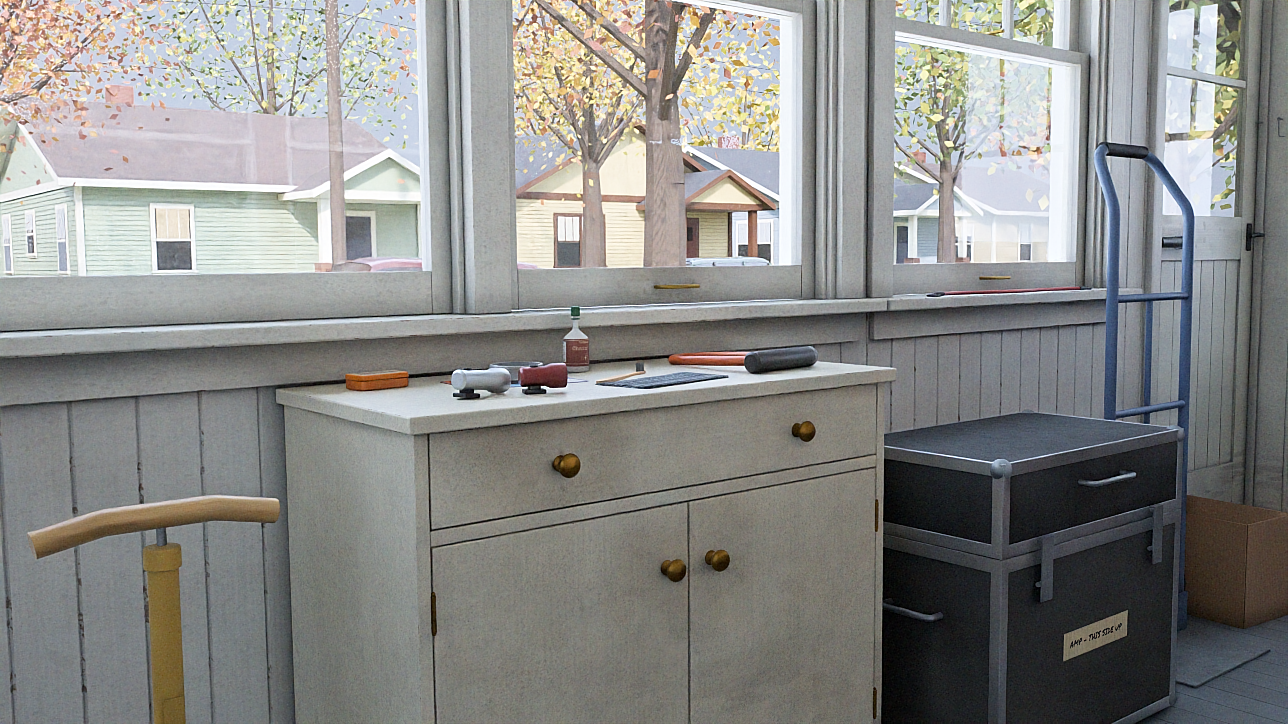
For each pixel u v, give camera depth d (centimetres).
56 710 150.5
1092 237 304.1
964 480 195.5
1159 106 315.0
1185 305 274.1
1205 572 289.1
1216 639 272.5
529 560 147.1
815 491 180.3
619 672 157.6
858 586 188.3
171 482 157.9
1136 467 216.9
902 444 210.9
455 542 140.2
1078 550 205.5
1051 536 197.2
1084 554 207.1
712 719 169.3
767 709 176.6
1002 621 191.8
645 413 157.6
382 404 145.8
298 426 162.8
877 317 246.7
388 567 143.0
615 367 193.6
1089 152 303.3
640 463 157.6
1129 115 309.3
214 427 161.1
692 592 165.2
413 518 136.9
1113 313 252.7
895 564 208.4
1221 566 285.4
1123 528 215.0
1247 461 392.5
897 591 208.4
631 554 157.6
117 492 153.6
